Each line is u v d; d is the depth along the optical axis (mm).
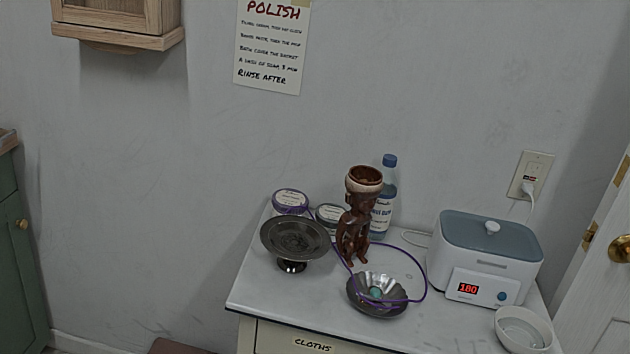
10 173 1374
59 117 1308
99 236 1485
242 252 1364
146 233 1426
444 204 1132
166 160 1282
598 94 932
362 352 915
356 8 978
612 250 886
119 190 1375
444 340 876
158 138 1255
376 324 899
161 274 1492
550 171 1029
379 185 956
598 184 1014
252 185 1248
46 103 1297
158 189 1335
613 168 990
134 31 993
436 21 950
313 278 997
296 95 1098
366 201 966
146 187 1343
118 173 1346
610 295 938
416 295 976
